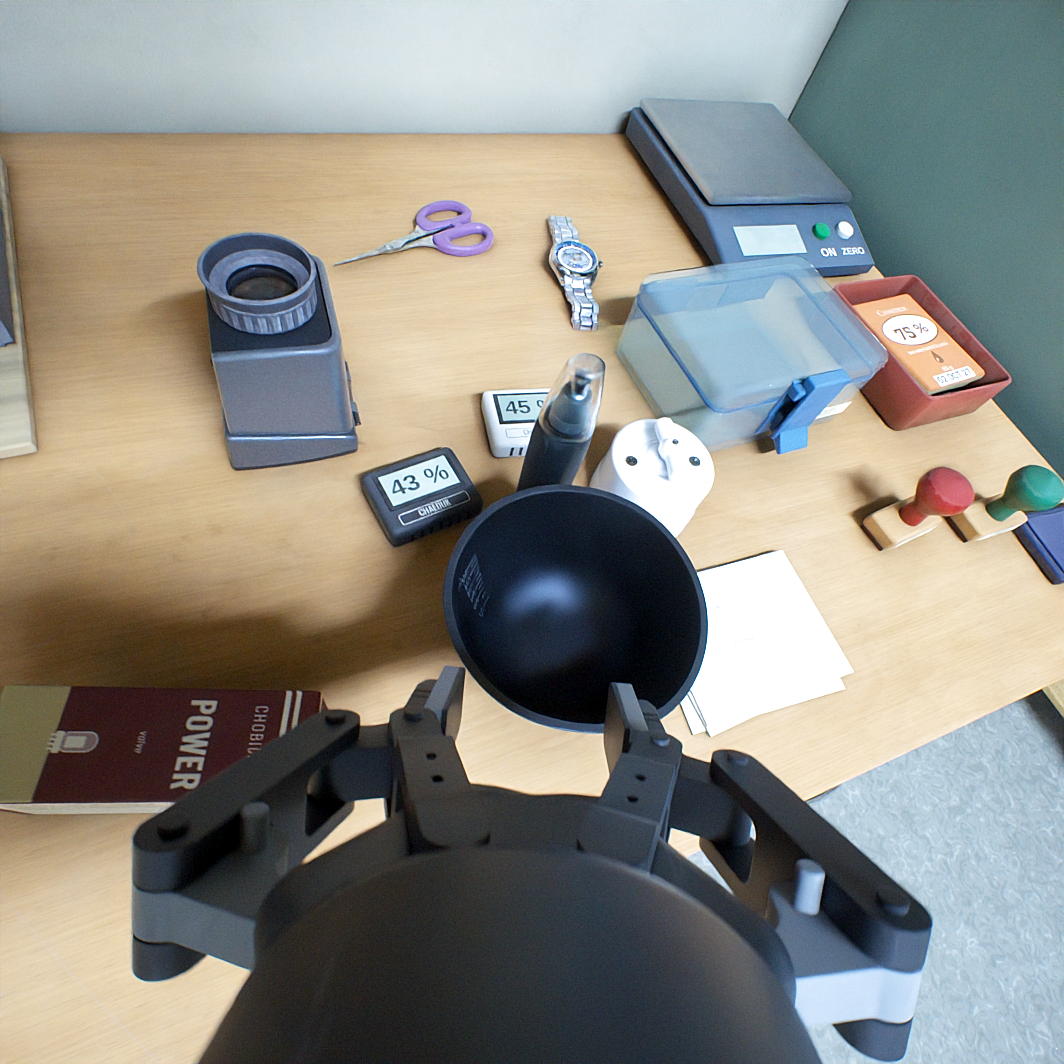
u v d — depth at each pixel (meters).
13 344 0.353
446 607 0.254
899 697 0.359
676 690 0.257
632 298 0.498
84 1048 0.222
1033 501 0.393
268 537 0.334
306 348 0.299
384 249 0.462
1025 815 1.266
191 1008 0.233
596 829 0.101
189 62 0.460
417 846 0.098
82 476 0.331
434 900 0.060
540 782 0.297
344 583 0.329
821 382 0.374
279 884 0.095
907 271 0.603
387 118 0.543
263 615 0.312
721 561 0.384
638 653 0.309
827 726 0.341
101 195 0.441
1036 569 0.433
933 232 0.572
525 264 0.494
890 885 0.106
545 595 0.334
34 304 0.382
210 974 0.239
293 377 0.308
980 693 0.372
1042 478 0.392
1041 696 1.423
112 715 0.237
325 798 0.145
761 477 0.426
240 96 0.490
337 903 0.066
